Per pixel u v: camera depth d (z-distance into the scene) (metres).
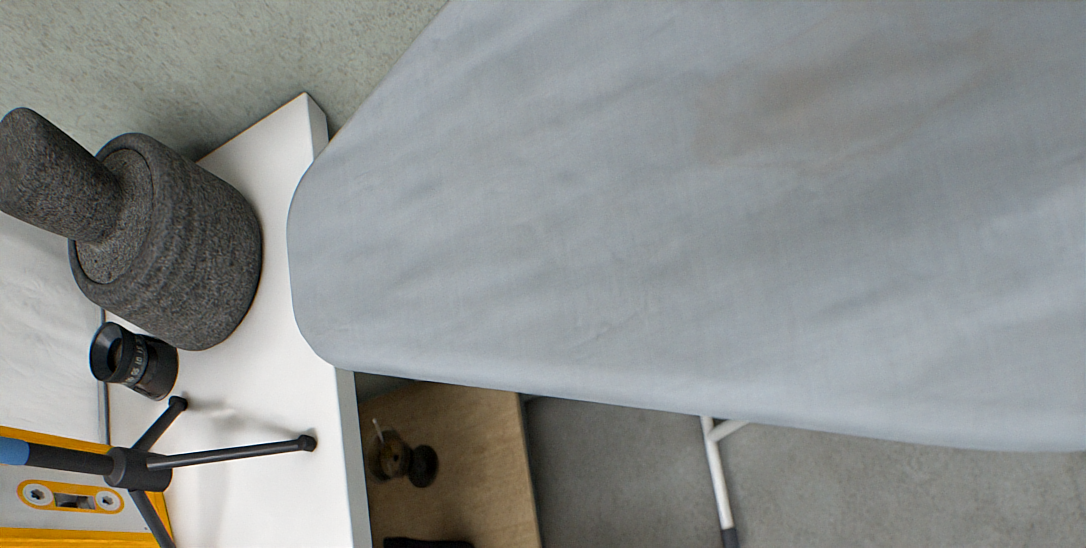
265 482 0.394
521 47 0.230
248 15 0.356
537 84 0.226
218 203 0.377
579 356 0.210
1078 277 0.158
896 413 0.173
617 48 0.215
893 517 0.928
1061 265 0.160
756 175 0.192
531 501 0.848
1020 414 0.161
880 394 0.174
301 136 0.409
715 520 1.028
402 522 0.926
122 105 0.394
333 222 0.259
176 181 0.349
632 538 1.081
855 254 0.179
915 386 0.170
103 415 0.456
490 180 0.230
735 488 1.020
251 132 0.428
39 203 0.306
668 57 0.207
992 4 0.171
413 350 0.239
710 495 1.035
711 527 1.030
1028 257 0.163
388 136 0.252
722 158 0.197
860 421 0.180
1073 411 0.157
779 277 0.187
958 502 0.897
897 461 0.932
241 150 0.430
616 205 0.210
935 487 0.910
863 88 0.182
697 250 0.197
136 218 0.347
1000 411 0.163
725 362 0.191
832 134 0.184
